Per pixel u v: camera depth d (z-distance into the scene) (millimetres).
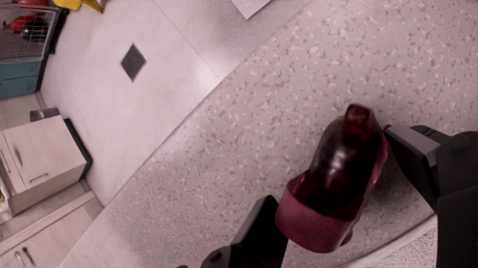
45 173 1257
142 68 1252
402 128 58
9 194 959
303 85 98
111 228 211
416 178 50
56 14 1308
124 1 1171
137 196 169
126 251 214
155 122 1325
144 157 1455
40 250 1198
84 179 1934
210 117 122
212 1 979
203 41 1059
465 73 63
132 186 168
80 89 1574
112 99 1433
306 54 94
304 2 830
